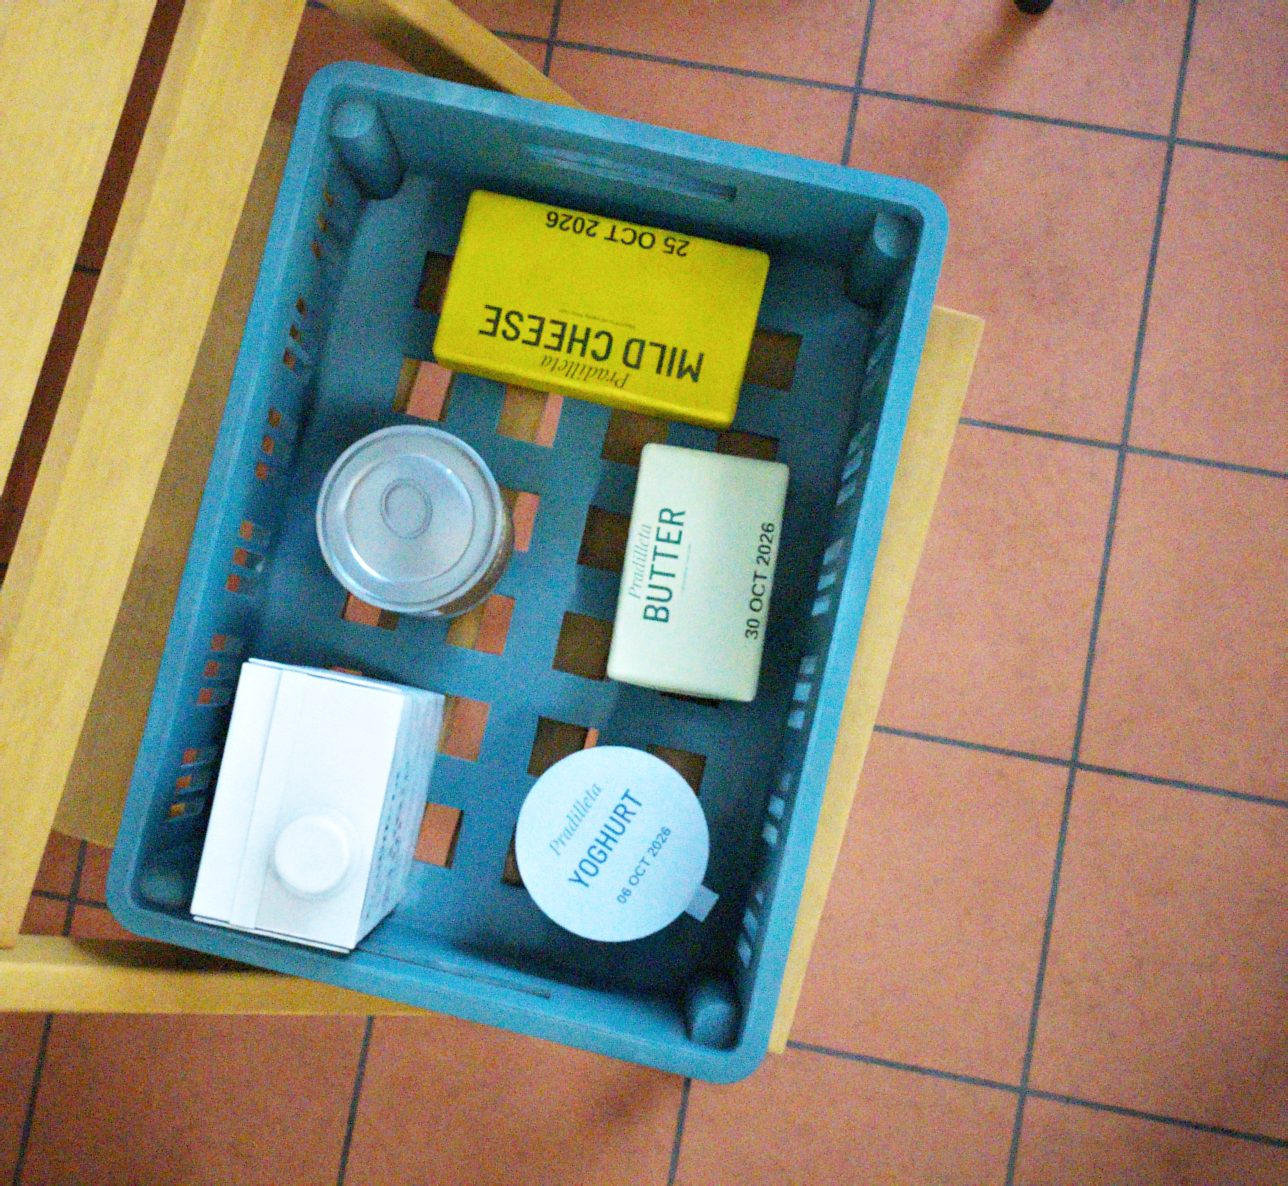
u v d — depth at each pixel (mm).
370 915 819
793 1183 1398
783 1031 969
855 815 1420
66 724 818
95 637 822
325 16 1508
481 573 882
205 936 844
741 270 958
